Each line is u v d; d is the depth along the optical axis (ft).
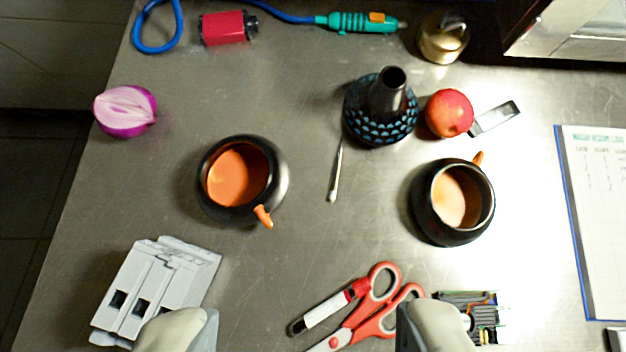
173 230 1.660
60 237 1.600
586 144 2.036
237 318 1.553
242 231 1.692
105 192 1.691
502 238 1.816
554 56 1.996
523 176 1.961
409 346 0.256
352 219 1.771
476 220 1.799
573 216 1.886
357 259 1.701
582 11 1.619
